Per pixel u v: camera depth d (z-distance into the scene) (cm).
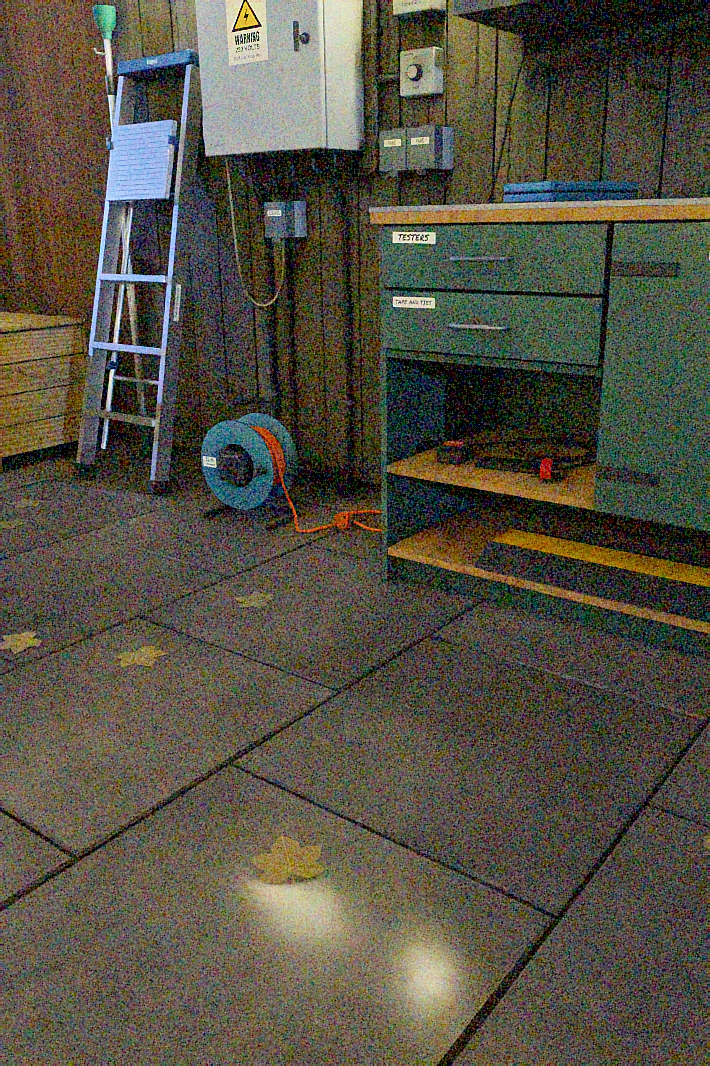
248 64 252.6
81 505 291.3
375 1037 99.8
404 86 241.0
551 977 107.2
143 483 314.9
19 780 147.1
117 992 106.2
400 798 140.9
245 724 162.4
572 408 240.3
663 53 205.0
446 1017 102.2
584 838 131.0
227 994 105.7
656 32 204.7
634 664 181.8
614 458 178.0
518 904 118.8
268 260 290.0
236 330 310.2
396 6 233.5
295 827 134.6
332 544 252.1
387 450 215.0
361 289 273.6
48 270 387.3
